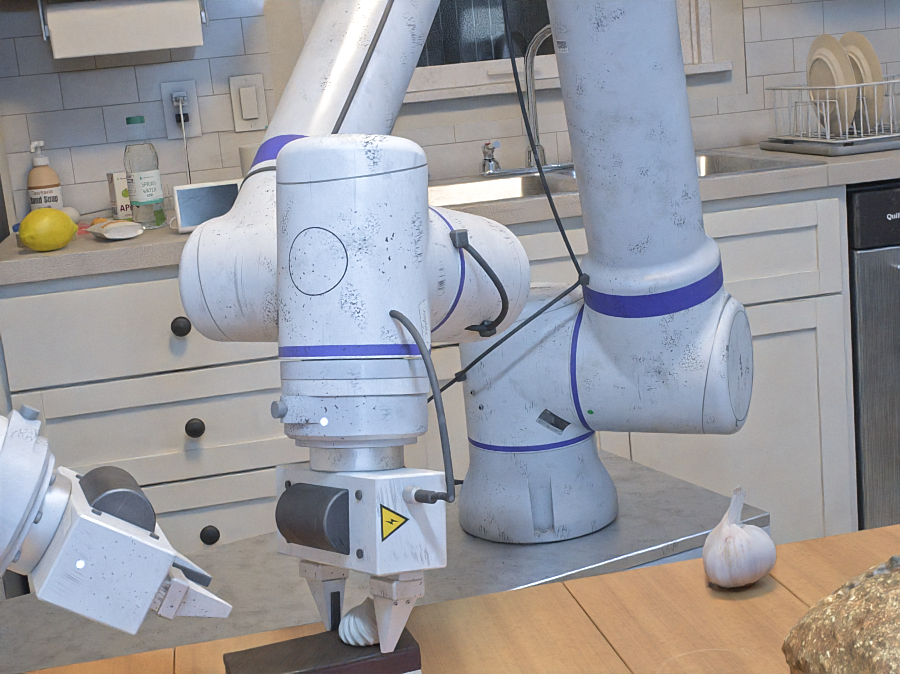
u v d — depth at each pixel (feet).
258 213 3.309
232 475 7.440
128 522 2.500
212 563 5.194
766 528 5.155
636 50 4.294
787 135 9.248
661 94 4.380
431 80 9.374
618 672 2.843
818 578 3.230
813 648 2.535
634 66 4.314
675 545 4.957
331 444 2.700
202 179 9.063
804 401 8.081
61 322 7.106
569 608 3.197
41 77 8.744
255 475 7.464
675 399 4.754
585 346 4.883
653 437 7.899
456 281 2.929
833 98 8.601
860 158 7.961
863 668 2.401
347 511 2.683
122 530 2.399
